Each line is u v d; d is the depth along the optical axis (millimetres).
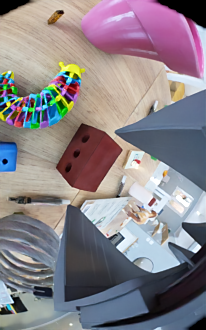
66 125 138
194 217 2940
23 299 1896
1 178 115
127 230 2427
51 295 85
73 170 137
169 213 4212
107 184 292
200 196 3469
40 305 2050
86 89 123
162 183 4759
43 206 190
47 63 75
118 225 732
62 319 1587
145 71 154
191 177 52
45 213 203
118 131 76
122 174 317
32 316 1206
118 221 647
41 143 130
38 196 171
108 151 139
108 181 287
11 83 59
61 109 110
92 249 65
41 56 65
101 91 137
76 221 83
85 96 129
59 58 78
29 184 149
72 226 76
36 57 63
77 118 142
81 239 69
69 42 67
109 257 65
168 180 4421
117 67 122
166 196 1248
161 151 55
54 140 140
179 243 2586
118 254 72
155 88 201
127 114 197
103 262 59
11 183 128
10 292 1715
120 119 193
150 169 483
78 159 135
